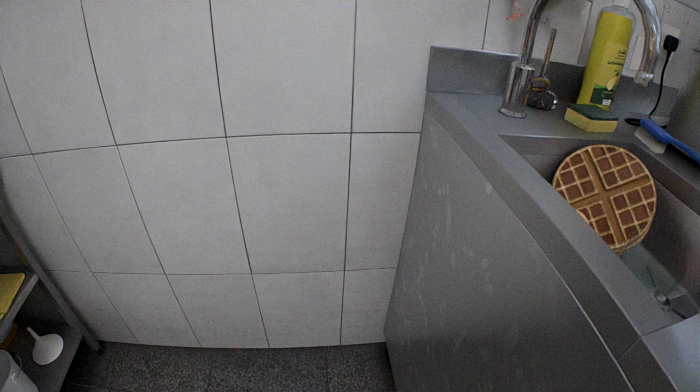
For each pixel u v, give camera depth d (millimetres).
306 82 595
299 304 969
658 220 425
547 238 290
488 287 408
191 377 992
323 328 1055
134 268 841
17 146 592
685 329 168
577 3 514
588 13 525
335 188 738
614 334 197
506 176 363
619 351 190
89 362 980
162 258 824
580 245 253
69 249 785
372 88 611
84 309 945
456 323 505
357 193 750
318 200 753
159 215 743
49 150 611
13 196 667
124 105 580
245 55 555
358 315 1025
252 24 524
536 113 549
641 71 303
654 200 375
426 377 637
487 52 567
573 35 554
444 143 545
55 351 830
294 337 1076
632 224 390
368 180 732
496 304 385
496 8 527
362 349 1115
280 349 1109
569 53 578
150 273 855
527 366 309
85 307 939
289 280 903
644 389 160
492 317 393
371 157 699
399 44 564
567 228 273
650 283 388
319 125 648
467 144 460
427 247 648
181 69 556
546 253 292
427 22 542
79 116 578
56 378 766
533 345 303
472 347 444
